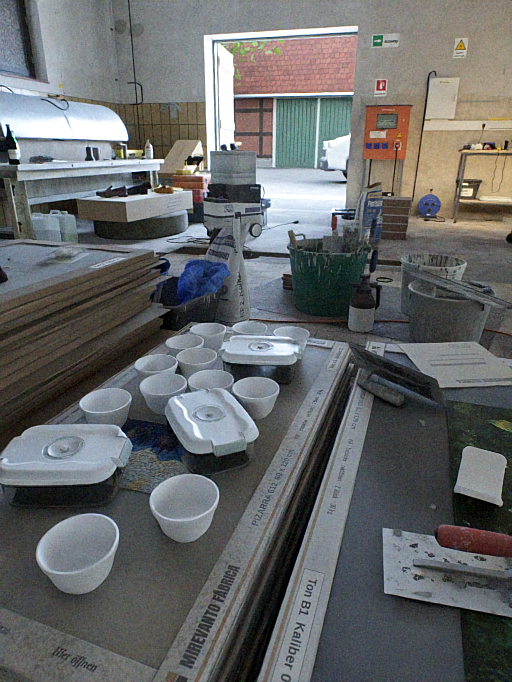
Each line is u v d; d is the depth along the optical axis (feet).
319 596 2.226
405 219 15.222
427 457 3.264
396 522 2.692
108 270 4.686
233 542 2.528
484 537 2.226
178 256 13.043
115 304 4.962
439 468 3.152
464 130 19.550
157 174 21.282
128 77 22.774
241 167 14.700
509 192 19.887
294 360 4.141
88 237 15.715
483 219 20.472
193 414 3.198
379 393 3.972
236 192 15.009
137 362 4.158
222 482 3.005
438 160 20.222
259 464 3.179
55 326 4.048
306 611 2.153
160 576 2.342
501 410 3.844
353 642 2.035
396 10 18.752
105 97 22.392
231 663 2.176
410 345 5.063
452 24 18.396
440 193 20.661
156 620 2.123
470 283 7.342
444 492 2.931
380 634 2.069
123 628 2.087
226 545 2.510
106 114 17.685
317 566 2.386
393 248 14.309
